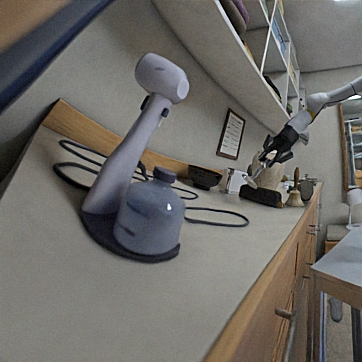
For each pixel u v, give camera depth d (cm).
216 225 14.4
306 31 181.5
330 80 211.3
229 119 83.2
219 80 78.4
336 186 106.8
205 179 35.6
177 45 59.0
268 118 112.8
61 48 6.9
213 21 50.0
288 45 149.0
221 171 60.1
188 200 21.4
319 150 144.4
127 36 36.8
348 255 16.3
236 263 6.4
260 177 55.6
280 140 48.7
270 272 5.7
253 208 28.7
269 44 106.5
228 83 79.0
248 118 106.1
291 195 39.1
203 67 71.8
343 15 159.6
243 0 85.2
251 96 86.2
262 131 123.9
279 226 18.5
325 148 143.9
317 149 146.1
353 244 21.1
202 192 31.5
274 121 116.9
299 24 175.9
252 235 13.6
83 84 19.6
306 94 207.8
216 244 9.1
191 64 65.3
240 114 97.1
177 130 48.2
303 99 200.0
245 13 68.9
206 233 11.0
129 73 35.4
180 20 51.8
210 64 68.7
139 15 42.2
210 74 75.5
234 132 84.4
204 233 10.8
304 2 156.1
